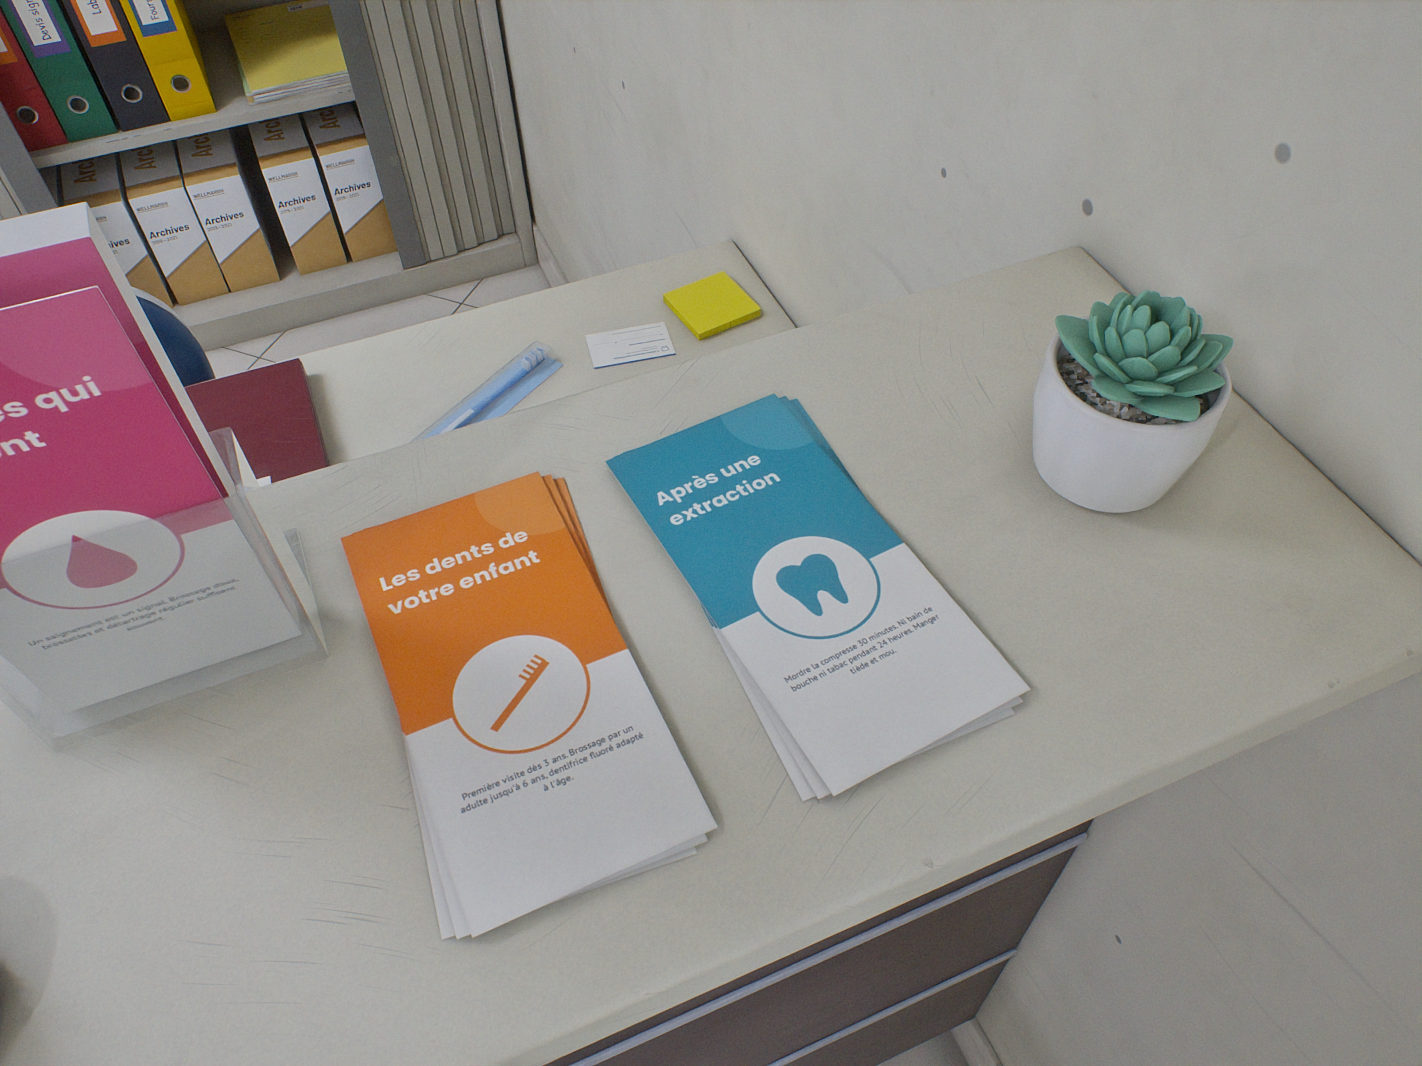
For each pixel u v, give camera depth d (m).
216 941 0.406
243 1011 0.390
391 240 2.312
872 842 0.428
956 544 0.522
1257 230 0.545
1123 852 0.863
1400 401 0.499
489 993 0.394
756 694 0.468
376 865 0.424
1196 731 0.457
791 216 1.073
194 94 1.960
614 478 0.551
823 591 0.499
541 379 1.094
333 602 0.504
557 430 0.573
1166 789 0.778
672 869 0.422
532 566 0.510
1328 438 0.545
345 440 1.045
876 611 0.492
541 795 0.437
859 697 0.464
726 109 1.142
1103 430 0.486
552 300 1.174
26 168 1.859
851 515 0.528
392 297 2.327
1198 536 0.523
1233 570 0.510
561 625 0.489
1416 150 0.454
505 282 2.376
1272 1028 0.750
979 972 1.135
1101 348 0.492
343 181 2.175
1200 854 0.765
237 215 2.138
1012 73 0.685
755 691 0.469
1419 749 0.553
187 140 2.160
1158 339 0.472
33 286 0.330
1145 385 0.475
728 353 0.610
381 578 0.506
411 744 0.452
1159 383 0.479
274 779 0.448
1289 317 0.543
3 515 0.365
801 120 0.985
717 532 0.522
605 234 1.801
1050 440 0.515
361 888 0.419
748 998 0.855
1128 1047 0.963
